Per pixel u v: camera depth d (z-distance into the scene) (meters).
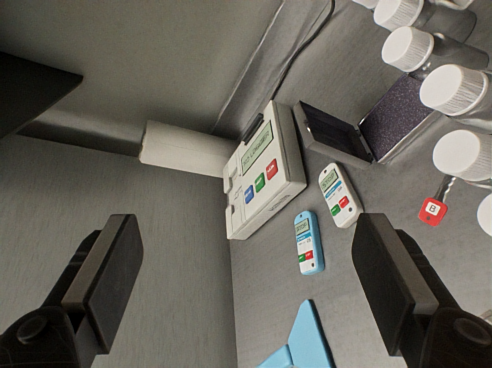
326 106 0.496
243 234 0.630
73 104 0.718
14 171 0.666
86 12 0.556
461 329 0.070
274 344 0.518
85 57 0.624
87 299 0.080
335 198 0.421
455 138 0.219
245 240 0.670
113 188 0.737
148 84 0.687
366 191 0.395
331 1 0.502
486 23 0.310
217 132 0.778
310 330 0.431
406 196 0.345
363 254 0.107
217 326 0.678
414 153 0.345
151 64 0.647
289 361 0.456
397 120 0.358
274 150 0.524
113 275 0.094
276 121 0.542
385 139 0.368
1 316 0.546
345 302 0.397
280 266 0.537
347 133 0.414
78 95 0.698
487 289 0.269
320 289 0.441
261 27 0.600
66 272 0.093
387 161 0.372
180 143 0.691
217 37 0.610
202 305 0.687
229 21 0.586
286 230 0.538
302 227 0.473
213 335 0.665
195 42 0.615
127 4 0.548
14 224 0.617
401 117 0.353
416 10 0.293
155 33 0.594
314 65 0.545
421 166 0.335
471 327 0.071
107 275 0.090
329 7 0.534
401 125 0.352
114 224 0.104
